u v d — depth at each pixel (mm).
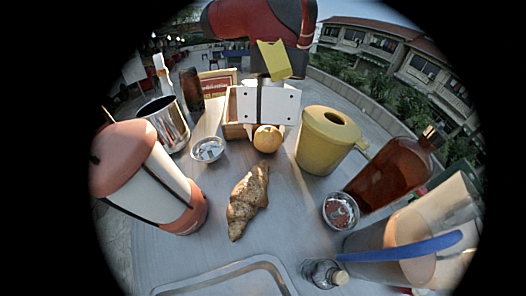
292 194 252
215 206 209
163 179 97
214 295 129
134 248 122
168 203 109
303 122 217
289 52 149
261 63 154
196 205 159
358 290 162
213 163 258
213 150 264
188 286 113
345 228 213
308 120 207
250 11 98
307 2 203
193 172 236
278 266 151
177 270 134
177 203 123
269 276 163
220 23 112
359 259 91
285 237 203
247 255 176
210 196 217
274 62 153
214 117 356
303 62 162
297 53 152
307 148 241
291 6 94
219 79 775
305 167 281
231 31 132
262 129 260
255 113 213
